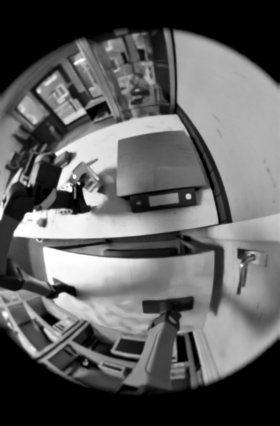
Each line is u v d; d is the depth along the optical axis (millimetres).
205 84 126
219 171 287
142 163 359
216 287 401
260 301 93
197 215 340
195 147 390
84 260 384
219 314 284
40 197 162
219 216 338
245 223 183
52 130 1712
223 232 296
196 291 294
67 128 2039
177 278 318
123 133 472
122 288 339
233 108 107
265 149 84
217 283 399
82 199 317
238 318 145
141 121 475
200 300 280
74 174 299
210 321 341
